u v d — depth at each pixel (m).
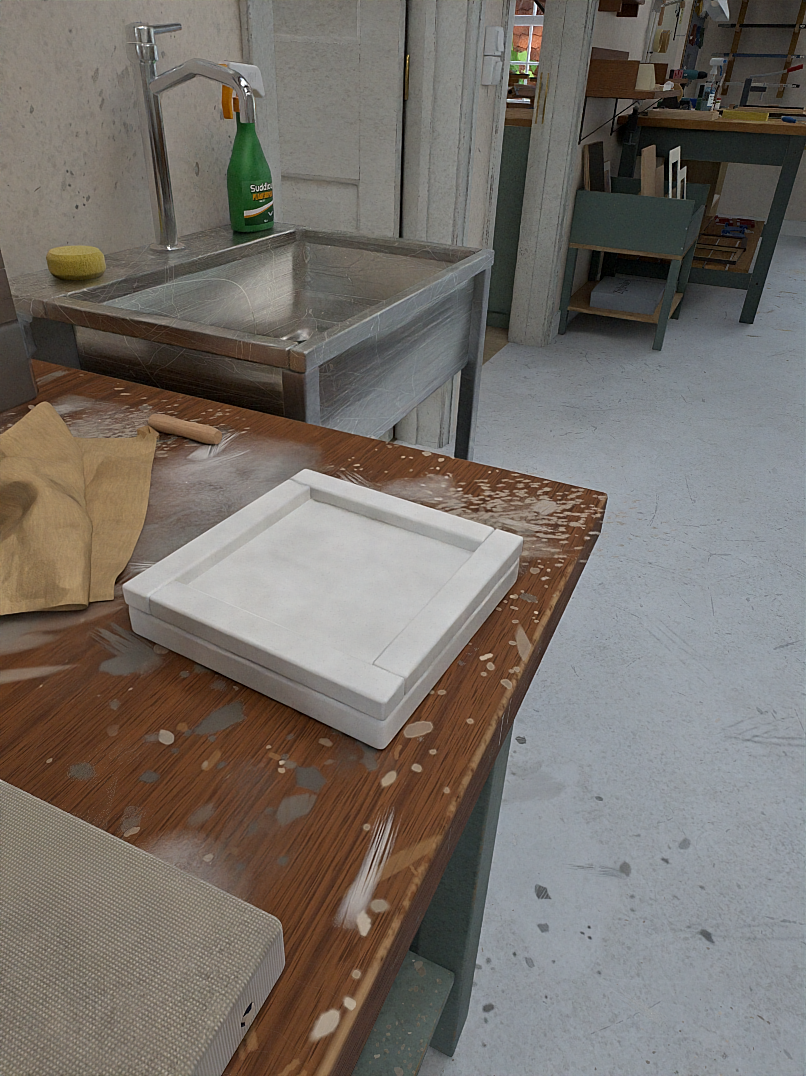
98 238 1.010
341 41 1.967
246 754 0.358
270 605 0.416
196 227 1.177
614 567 1.932
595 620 1.743
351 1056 0.271
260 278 1.169
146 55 0.915
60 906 0.261
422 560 0.459
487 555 0.448
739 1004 1.035
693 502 2.243
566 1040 0.988
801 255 5.442
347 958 0.278
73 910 0.260
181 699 0.387
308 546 0.471
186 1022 0.231
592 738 1.434
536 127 3.026
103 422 0.673
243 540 0.464
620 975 1.061
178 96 1.076
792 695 1.554
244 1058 0.250
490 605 0.446
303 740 0.366
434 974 0.858
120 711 0.378
